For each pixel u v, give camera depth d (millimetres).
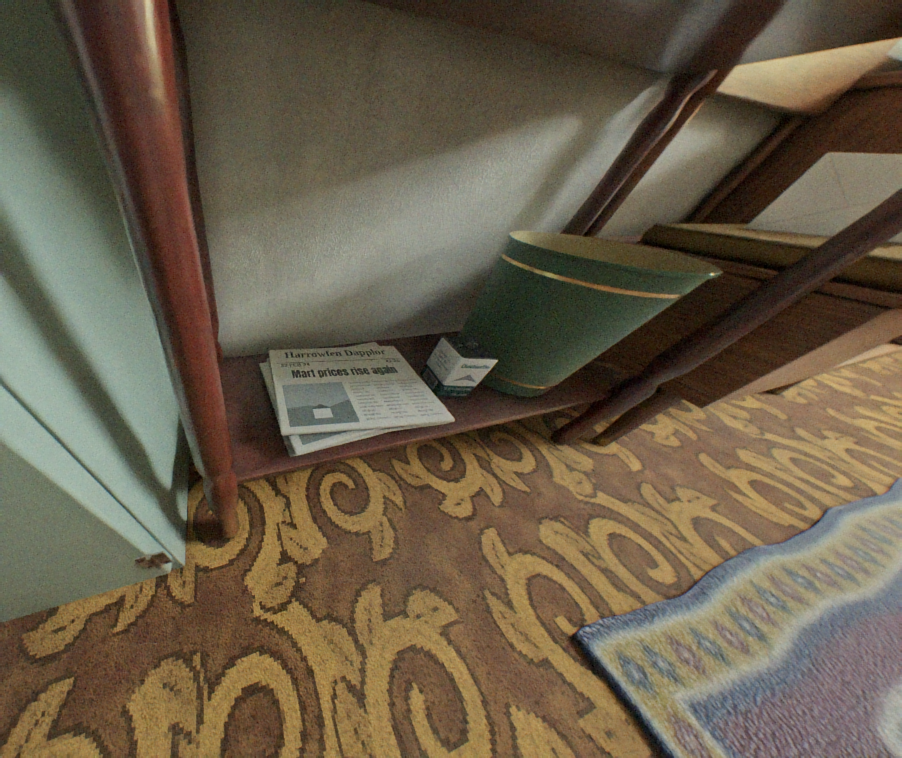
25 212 130
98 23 65
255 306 492
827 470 563
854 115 470
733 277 400
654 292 309
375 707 285
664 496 497
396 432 391
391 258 498
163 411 354
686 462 561
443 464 528
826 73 433
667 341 466
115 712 274
